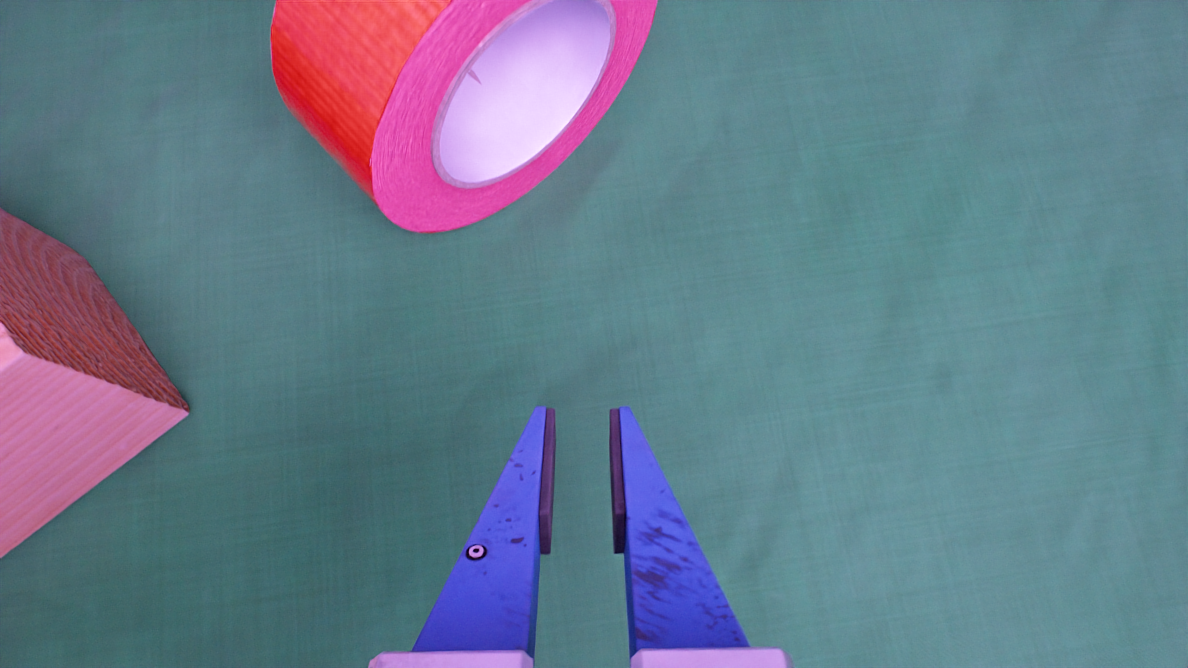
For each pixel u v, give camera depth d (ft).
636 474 0.472
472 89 0.992
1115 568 0.906
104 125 1.072
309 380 0.969
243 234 1.025
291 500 0.927
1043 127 1.072
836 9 1.127
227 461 0.940
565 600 0.895
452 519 0.921
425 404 0.960
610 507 0.925
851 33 1.115
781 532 0.917
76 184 1.046
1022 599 0.896
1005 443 0.947
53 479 0.849
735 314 0.994
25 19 1.121
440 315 0.993
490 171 0.937
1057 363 0.976
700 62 1.101
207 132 1.068
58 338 0.760
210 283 1.005
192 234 1.025
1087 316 0.994
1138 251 1.020
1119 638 0.884
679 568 0.404
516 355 0.978
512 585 0.391
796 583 0.901
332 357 0.977
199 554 0.909
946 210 1.036
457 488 0.931
